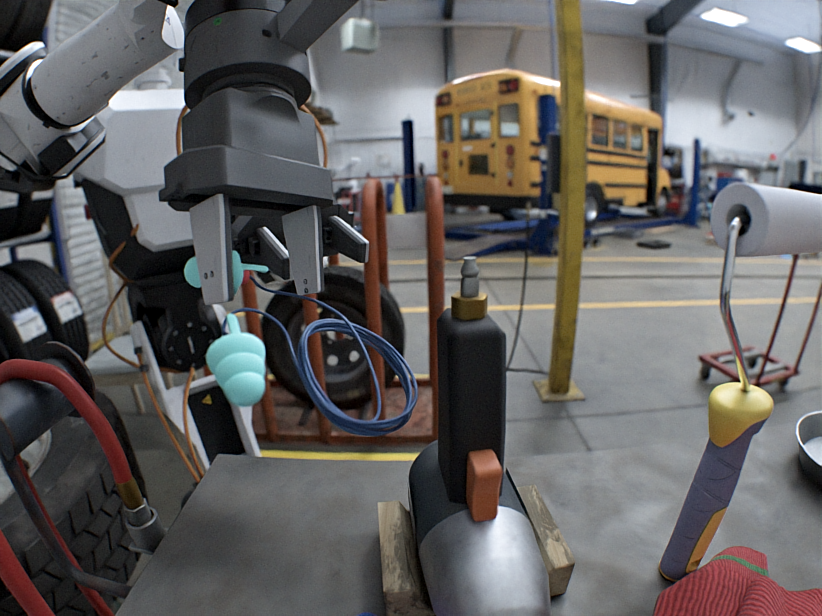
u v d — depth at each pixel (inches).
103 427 11.73
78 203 112.49
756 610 6.58
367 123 502.65
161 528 13.36
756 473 12.47
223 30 8.62
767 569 8.25
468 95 273.10
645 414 77.43
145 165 21.65
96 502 20.15
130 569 21.98
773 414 69.61
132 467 26.27
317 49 467.13
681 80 457.23
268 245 13.76
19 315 64.10
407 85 487.06
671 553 9.17
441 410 10.48
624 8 420.35
